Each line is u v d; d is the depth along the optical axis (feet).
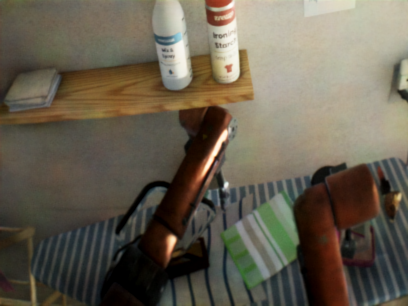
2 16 2.838
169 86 2.707
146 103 2.645
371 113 3.396
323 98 3.285
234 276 2.806
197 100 2.613
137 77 2.901
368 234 2.677
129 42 2.975
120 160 3.519
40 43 2.953
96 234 3.234
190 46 3.008
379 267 2.636
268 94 3.237
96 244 3.148
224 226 3.199
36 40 2.940
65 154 3.480
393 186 3.221
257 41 3.011
